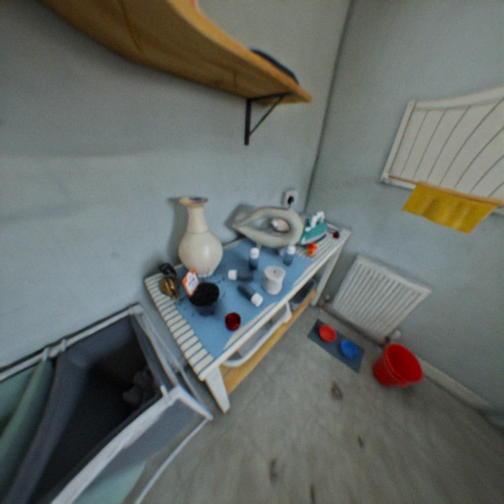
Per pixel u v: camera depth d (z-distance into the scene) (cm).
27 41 21.2
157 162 42.0
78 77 24.1
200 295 41.5
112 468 31.1
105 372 48.2
